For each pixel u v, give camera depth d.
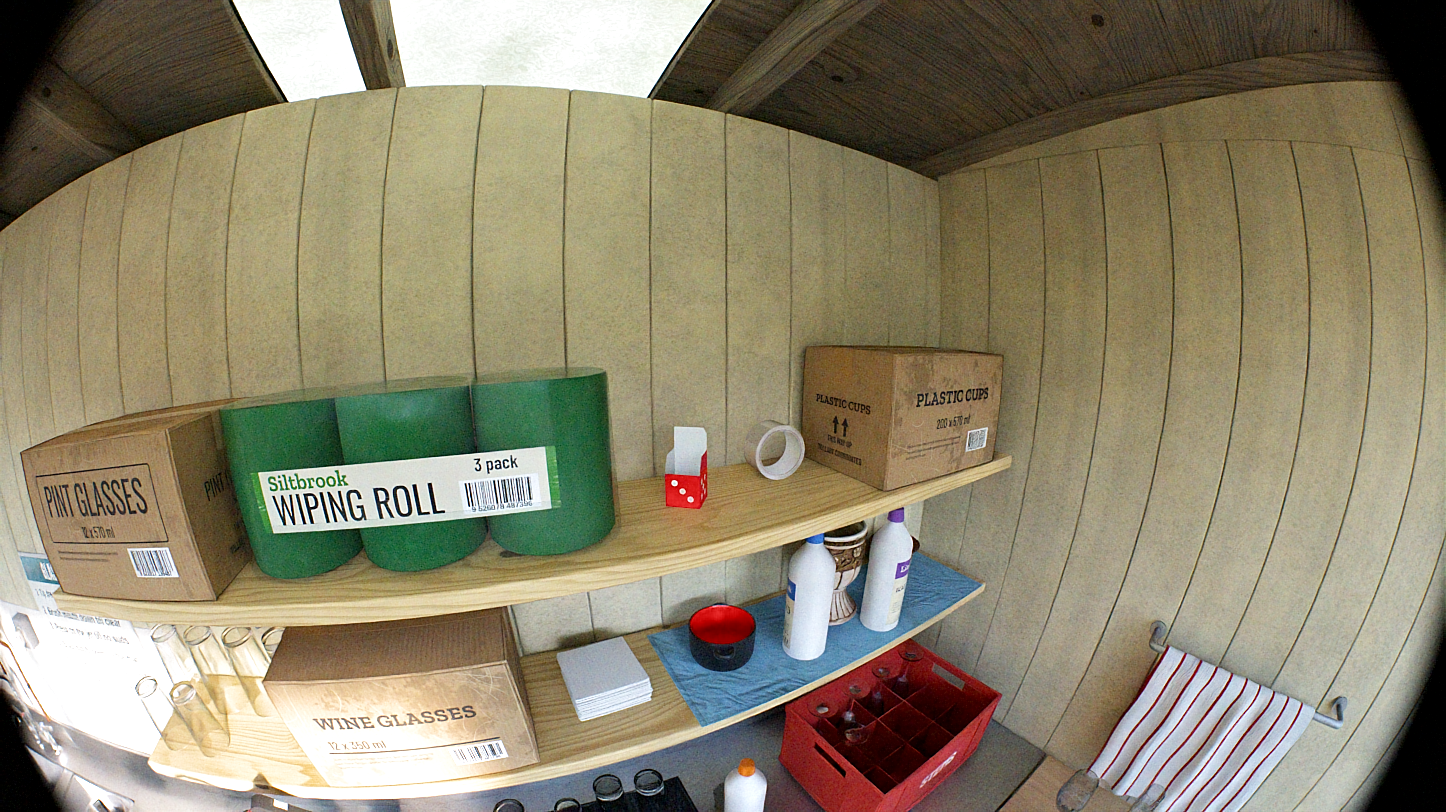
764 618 0.845
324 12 0.308
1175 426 0.542
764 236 0.784
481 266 0.583
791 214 0.804
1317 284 0.236
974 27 0.478
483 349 0.607
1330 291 0.211
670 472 0.651
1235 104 0.281
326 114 0.411
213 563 0.274
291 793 0.287
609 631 0.782
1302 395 0.293
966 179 0.900
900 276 0.960
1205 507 0.480
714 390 0.793
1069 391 0.753
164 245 0.306
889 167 0.896
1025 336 0.837
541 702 0.596
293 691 0.306
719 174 0.722
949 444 0.725
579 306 0.662
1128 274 0.598
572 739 0.529
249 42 0.265
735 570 0.888
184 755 0.207
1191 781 0.312
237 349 0.417
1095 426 0.705
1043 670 0.782
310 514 0.343
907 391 0.653
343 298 0.494
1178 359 0.527
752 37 0.578
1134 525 0.620
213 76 0.265
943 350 0.800
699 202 0.716
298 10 0.275
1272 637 0.296
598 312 0.677
